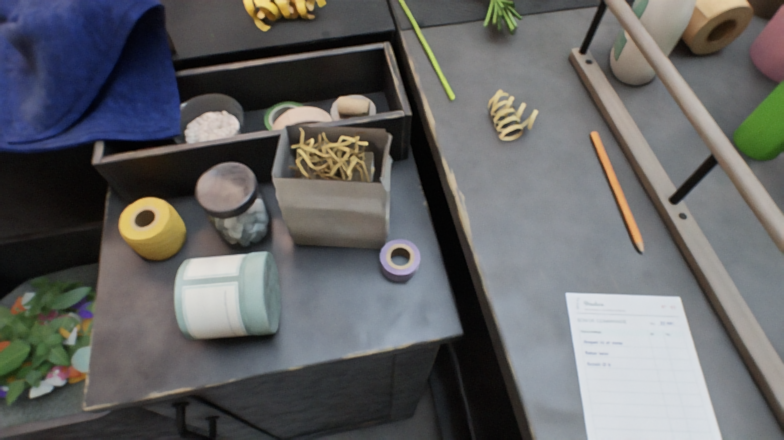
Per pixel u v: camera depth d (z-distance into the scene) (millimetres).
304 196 458
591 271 431
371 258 537
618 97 526
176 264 532
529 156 499
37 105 504
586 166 493
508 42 592
